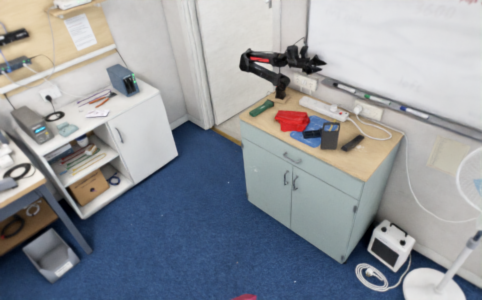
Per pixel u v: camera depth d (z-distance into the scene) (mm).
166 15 2623
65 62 2206
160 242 2260
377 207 2089
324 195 1729
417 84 1518
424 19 1351
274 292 1956
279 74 1913
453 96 1437
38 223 2186
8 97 2049
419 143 1688
